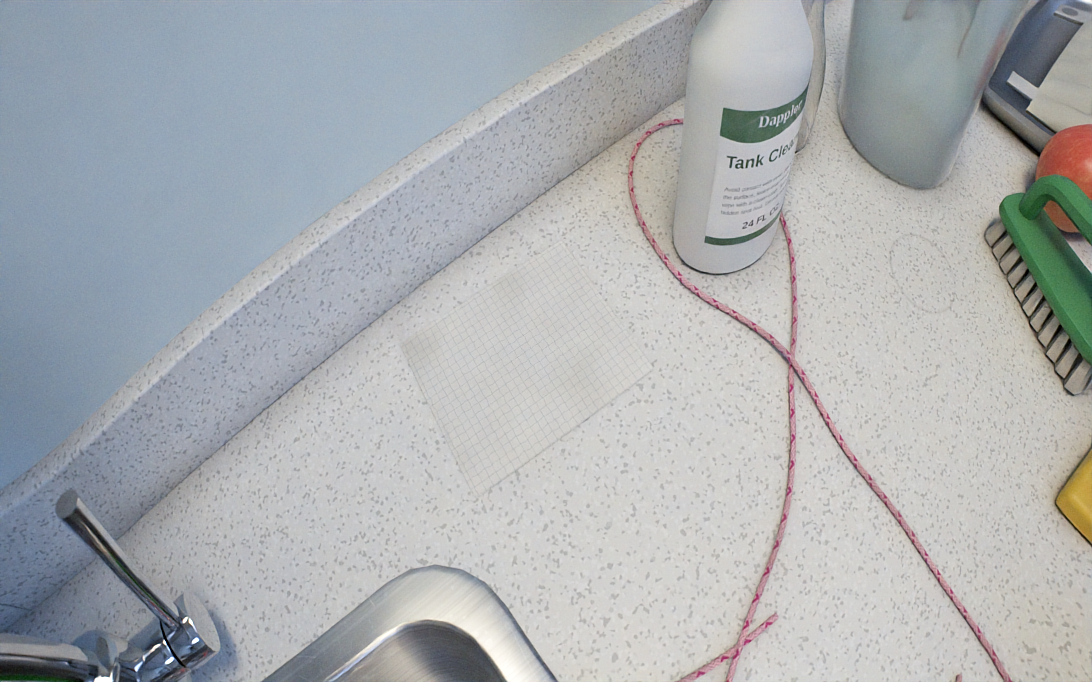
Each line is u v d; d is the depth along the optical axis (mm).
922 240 438
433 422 389
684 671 305
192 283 327
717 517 347
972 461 343
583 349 408
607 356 404
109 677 234
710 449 368
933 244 436
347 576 341
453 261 451
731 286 426
